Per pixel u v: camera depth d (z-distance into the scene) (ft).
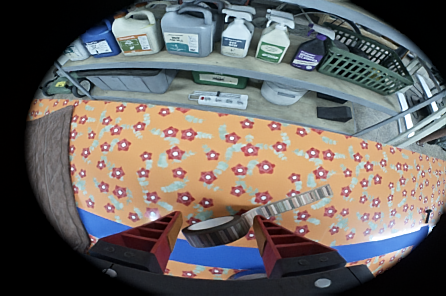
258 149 0.545
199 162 0.514
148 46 1.836
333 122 3.591
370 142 0.603
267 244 0.278
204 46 1.848
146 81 2.797
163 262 0.223
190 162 0.511
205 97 3.296
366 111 4.207
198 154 0.521
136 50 1.885
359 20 0.873
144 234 0.277
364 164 0.571
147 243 0.238
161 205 0.462
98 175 0.461
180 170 0.501
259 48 1.922
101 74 2.354
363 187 0.543
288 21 1.361
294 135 0.572
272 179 0.521
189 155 0.517
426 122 2.089
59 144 0.453
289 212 0.495
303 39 2.494
